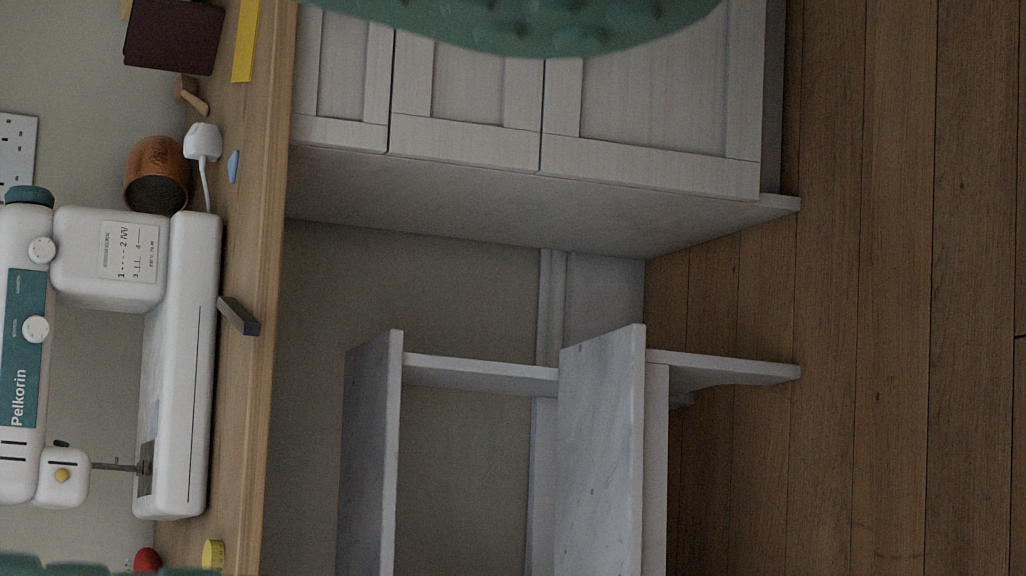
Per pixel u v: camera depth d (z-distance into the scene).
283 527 2.448
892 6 2.033
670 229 2.354
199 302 2.106
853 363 2.042
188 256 2.111
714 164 2.143
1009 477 1.756
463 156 2.070
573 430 2.215
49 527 2.375
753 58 2.169
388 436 2.192
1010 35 1.820
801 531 2.115
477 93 2.090
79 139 2.435
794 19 2.243
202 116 2.353
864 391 2.015
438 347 2.525
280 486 2.452
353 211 2.391
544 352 2.551
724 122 2.160
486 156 2.076
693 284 2.440
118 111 2.452
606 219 2.321
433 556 2.493
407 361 2.234
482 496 2.518
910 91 1.983
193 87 2.393
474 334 2.539
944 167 1.909
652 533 2.074
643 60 2.144
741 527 2.252
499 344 2.546
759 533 2.208
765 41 2.249
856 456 2.018
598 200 2.214
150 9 2.254
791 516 2.140
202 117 2.352
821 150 2.152
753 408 2.251
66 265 2.098
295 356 2.475
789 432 2.165
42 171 2.419
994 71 1.840
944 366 1.876
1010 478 1.756
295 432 2.465
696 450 2.387
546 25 0.093
